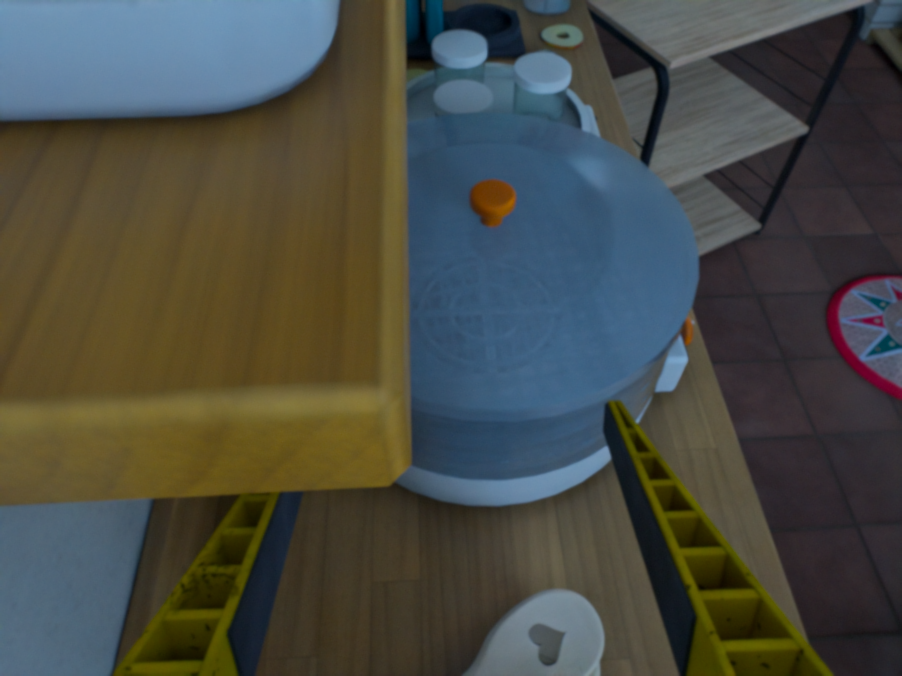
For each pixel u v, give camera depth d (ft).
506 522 1.916
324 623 1.746
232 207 0.303
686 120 5.883
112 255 0.284
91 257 0.284
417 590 1.799
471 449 1.758
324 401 0.247
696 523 0.500
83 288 0.273
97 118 0.343
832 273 6.553
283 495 0.544
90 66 0.306
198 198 0.307
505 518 1.924
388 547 1.869
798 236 6.872
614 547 1.875
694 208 6.887
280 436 0.256
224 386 0.245
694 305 6.287
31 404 0.242
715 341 6.031
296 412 0.247
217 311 0.266
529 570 1.834
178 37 0.299
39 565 1.178
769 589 1.808
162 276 0.277
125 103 0.324
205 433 0.250
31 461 0.259
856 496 5.132
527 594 1.795
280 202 0.306
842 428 5.495
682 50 4.443
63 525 1.258
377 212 0.302
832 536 4.938
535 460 1.740
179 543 1.641
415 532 1.896
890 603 4.656
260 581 0.477
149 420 0.245
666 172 5.448
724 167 7.530
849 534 4.948
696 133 5.770
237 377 0.247
